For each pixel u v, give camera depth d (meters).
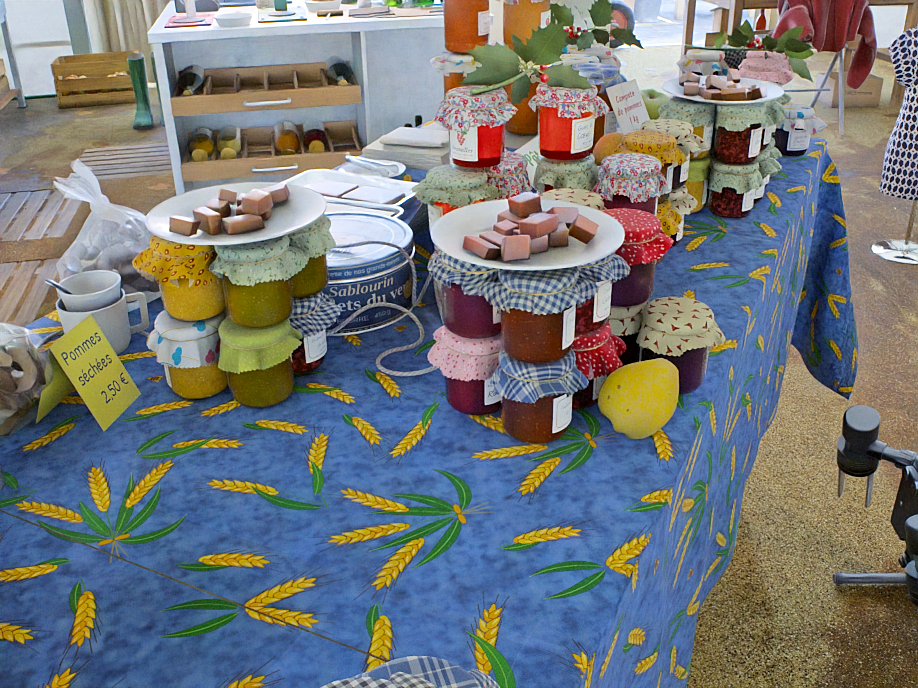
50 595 0.694
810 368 2.037
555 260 0.815
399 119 3.444
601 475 0.821
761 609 1.703
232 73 3.222
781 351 1.714
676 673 1.142
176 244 0.870
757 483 2.050
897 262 3.155
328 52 3.279
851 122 4.861
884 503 1.975
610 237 0.837
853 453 1.566
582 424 0.896
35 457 0.860
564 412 0.852
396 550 0.736
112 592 0.697
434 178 1.039
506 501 0.791
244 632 0.659
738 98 1.307
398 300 1.096
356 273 1.041
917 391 2.389
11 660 0.635
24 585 0.704
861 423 1.515
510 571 0.712
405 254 1.071
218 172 3.010
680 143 1.210
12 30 5.623
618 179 1.068
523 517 0.771
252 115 3.329
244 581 0.706
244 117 3.327
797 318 2.057
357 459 0.850
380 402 0.939
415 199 1.464
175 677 0.622
